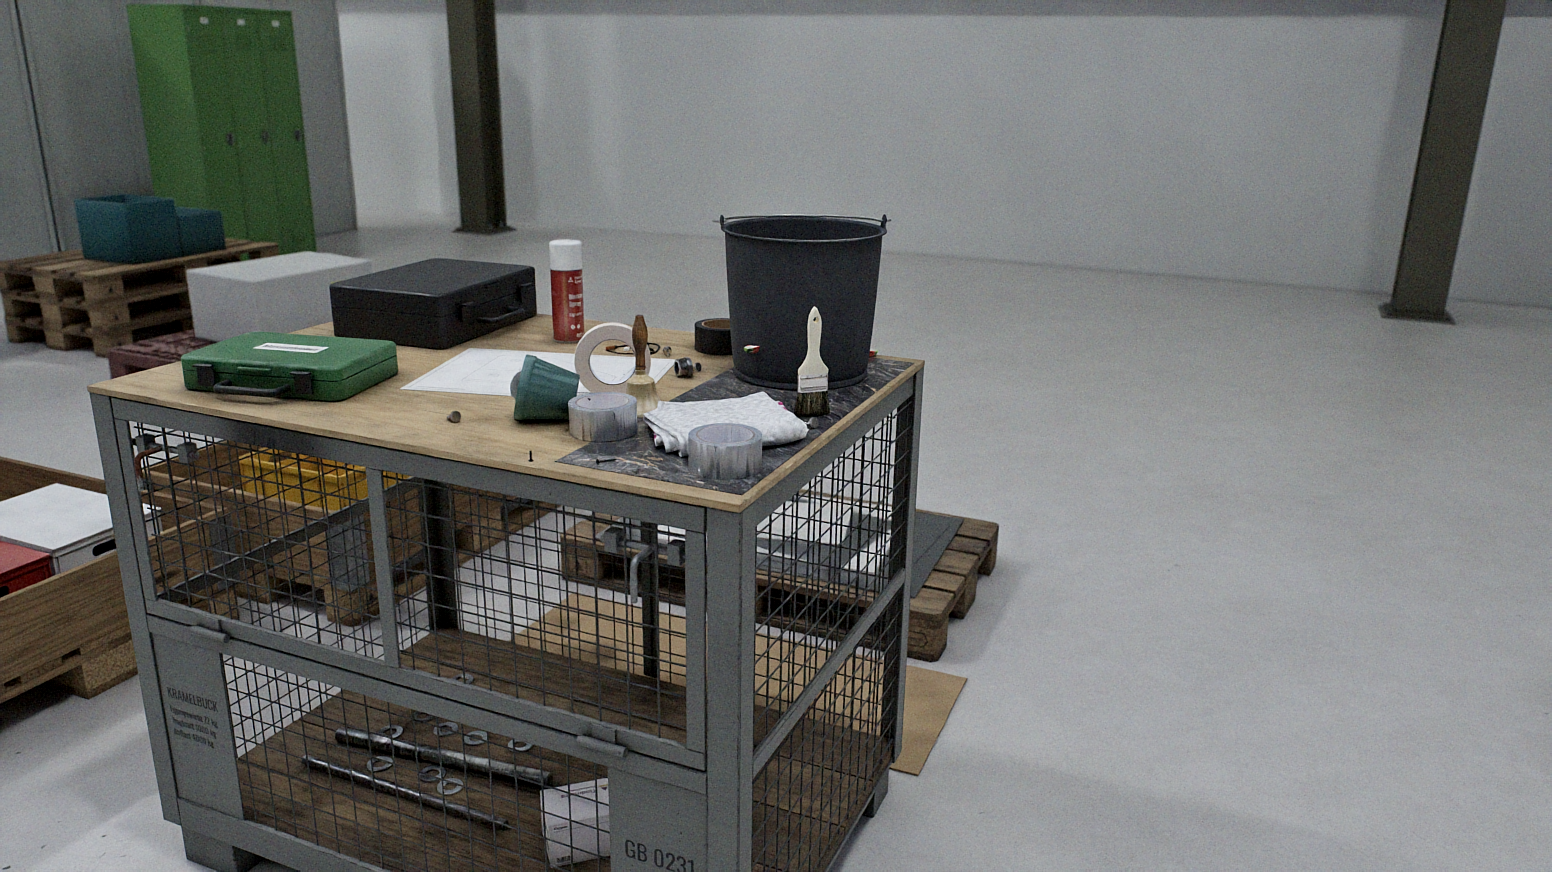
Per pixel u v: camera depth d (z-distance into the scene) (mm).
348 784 2278
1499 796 2529
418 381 2003
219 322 5530
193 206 7614
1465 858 2328
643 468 1600
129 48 8018
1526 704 2900
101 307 5790
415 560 3604
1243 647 3158
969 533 3524
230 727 2058
